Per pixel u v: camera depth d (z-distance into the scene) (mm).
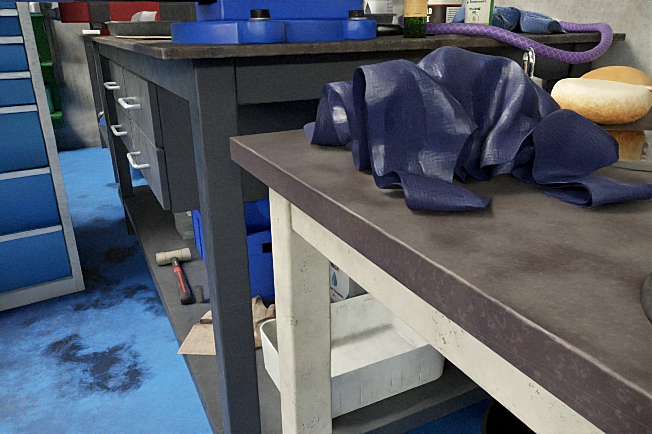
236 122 634
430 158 343
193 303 1356
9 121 1564
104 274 1924
